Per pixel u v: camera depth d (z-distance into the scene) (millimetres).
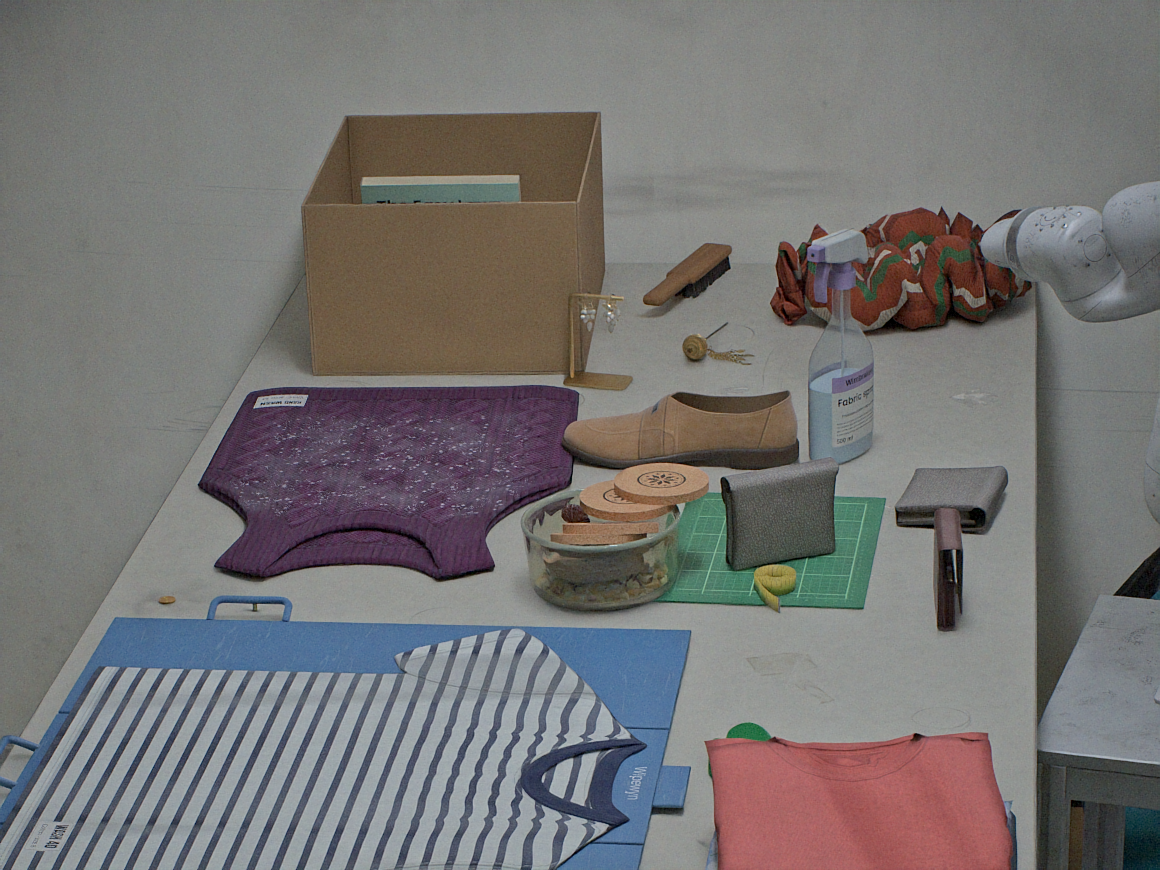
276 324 4308
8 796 3095
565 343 4074
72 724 3215
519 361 4090
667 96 4392
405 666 3310
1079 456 4530
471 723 3184
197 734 3187
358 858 2947
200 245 4580
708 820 3015
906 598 3441
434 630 3393
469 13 4382
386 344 4096
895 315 4168
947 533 3361
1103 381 4478
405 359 4103
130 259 4604
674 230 4472
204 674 3312
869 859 2752
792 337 4180
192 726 3203
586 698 3226
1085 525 4573
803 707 3218
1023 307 4247
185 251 4587
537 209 4002
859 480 3740
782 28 4330
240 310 4614
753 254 4471
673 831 2999
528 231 4016
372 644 3369
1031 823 2984
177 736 3184
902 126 4364
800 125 4383
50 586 4847
